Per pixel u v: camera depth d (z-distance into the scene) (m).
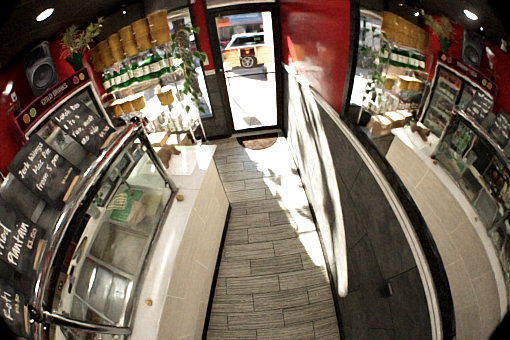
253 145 2.922
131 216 1.028
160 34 1.350
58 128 1.157
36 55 0.549
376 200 0.765
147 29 1.333
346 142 1.025
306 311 1.234
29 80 0.585
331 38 0.852
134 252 1.023
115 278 0.729
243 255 1.706
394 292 0.534
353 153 0.959
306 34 1.193
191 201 1.116
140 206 1.066
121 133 0.676
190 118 2.359
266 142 2.947
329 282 1.397
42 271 0.216
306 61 1.385
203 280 1.264
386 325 0.502
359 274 0.901
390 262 0.615
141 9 1.376
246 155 2.777
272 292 1.410
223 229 1.844
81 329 0.252
